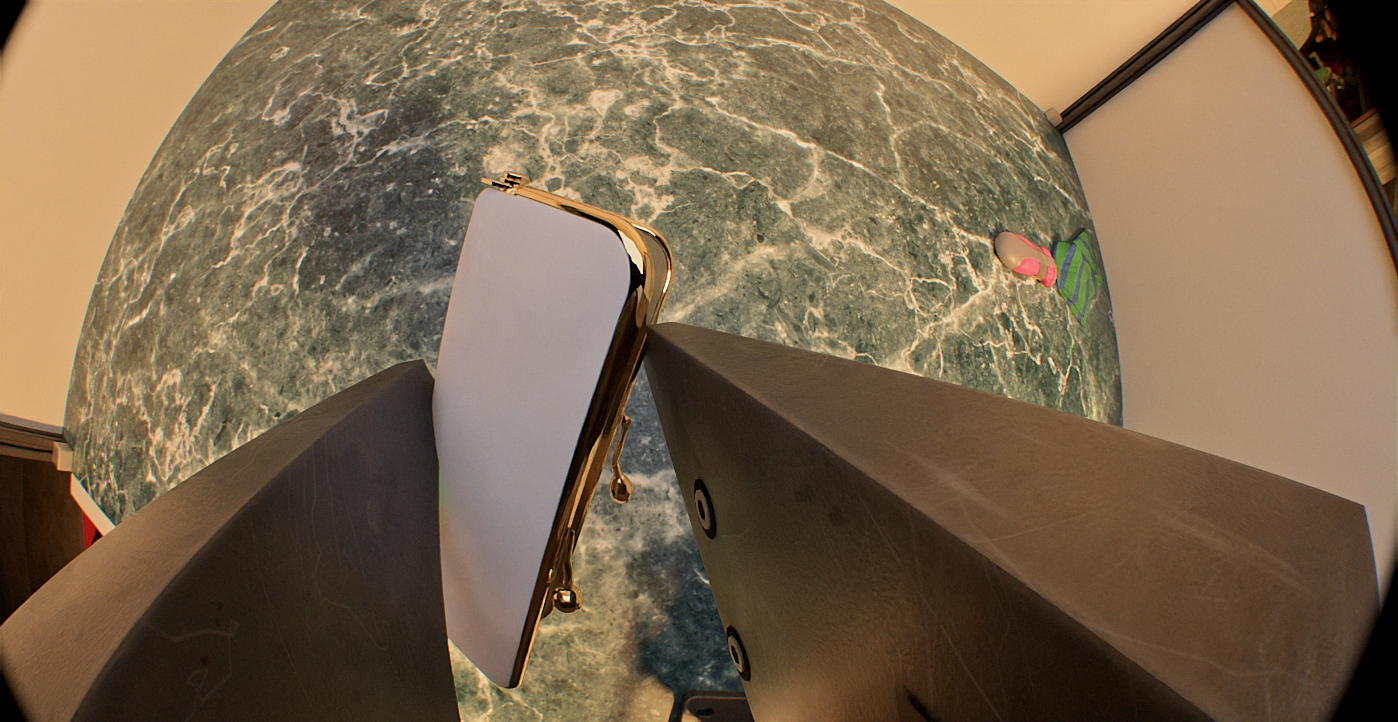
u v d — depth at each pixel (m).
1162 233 0.375
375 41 0.313
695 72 0.375
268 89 0.273
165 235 0.216
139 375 0.186
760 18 0.425
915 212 0.394
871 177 0.390
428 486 0.058
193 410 0.205
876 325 0.348
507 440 0.056
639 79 0.358
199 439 0.202
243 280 0.239
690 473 0.059
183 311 0.215
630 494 0.088
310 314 0.251
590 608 0.254
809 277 0.343
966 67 0.535
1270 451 0.153
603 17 0.373
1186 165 0.303
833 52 0.437
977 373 0.366
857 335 0.341
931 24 0.538
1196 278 0.310
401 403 0.054
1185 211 0.321
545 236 0.051
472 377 0.058
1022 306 0.408
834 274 0.350
